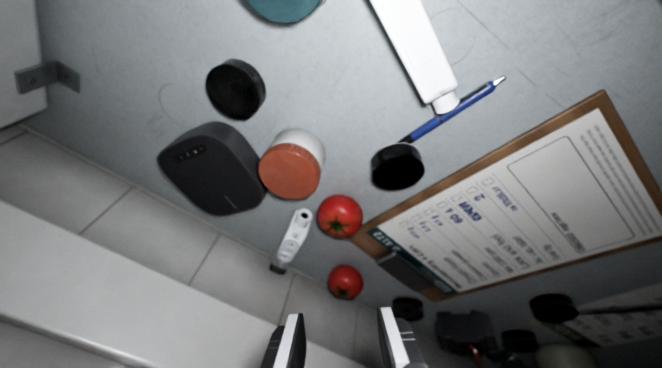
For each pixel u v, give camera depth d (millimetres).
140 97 309
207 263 409
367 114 272
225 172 318
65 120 354
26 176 343
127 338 281
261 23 236
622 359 486
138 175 399
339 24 226
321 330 451
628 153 246
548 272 374
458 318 470
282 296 447
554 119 239
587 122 234
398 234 371
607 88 220
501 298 433
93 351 277
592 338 459
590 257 335
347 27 226
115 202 385
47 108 346
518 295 420
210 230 442
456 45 220
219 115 305
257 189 327
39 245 283
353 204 321
